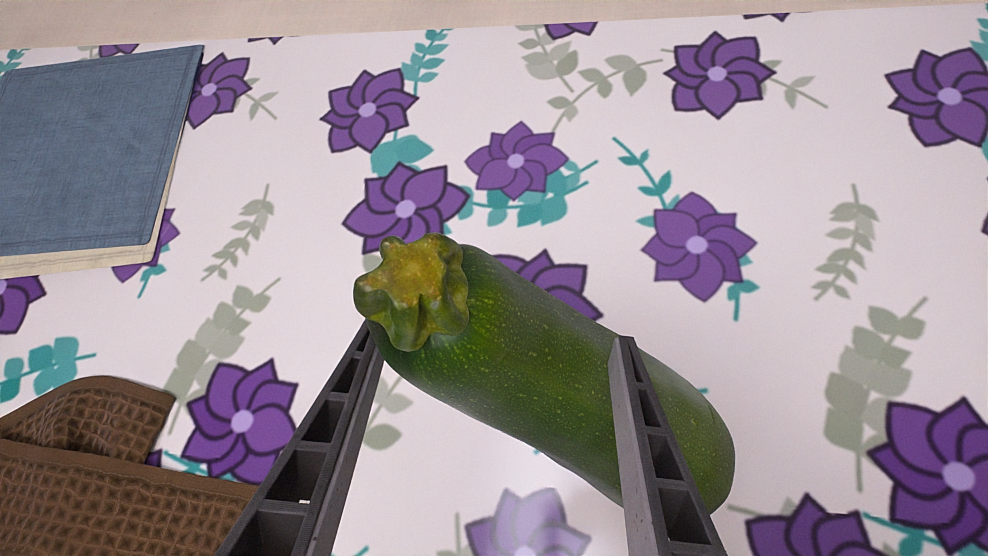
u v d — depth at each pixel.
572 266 0.389
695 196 0.395
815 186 0.385
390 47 0.491
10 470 0.377
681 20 0.456
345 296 0.405
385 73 0.480
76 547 0.348
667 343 0.359
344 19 0.513
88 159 0.488
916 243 0.361
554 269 0.390
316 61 0.497
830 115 0.404
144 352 0.412
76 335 0.426
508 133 0.438
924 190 0.373
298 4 0.530
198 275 0.430
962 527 0.300
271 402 0.383
